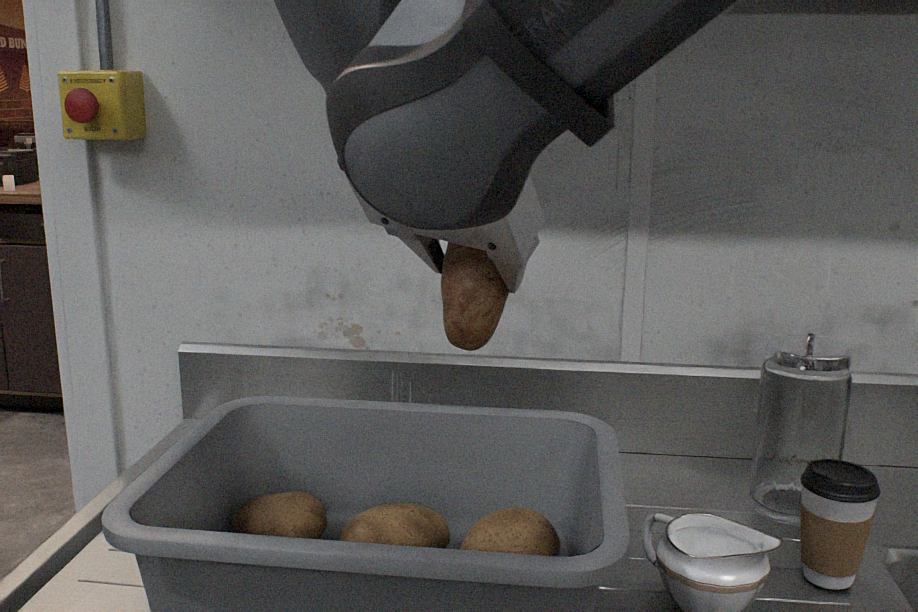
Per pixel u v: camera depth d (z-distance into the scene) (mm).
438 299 1068
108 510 654
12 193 3280
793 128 969
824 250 997
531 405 1063
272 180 1057
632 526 880
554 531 780
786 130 971
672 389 1036
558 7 307
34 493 2858
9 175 3377
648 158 994
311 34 459
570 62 321
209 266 1094
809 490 753
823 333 1020
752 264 1011
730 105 972
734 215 1000
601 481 714
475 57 333
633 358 1052
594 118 332
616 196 1011
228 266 1091
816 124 965
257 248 1080
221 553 610
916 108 948
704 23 298
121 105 999
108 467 1168
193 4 1018
